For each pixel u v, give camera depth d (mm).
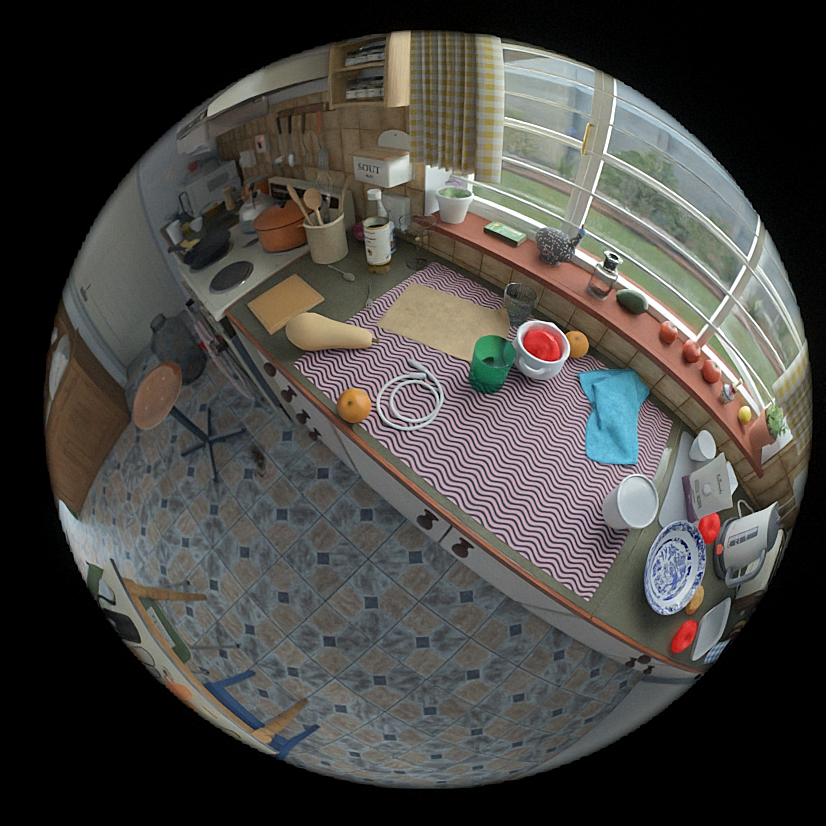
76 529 1033
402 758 759
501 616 1231
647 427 693
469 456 651
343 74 436
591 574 533
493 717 939
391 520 1442
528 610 1241
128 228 1092
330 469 1546
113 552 1113
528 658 1116
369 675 1067
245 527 1372
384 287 879
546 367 677
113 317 1444
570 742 730
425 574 1327
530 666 1092
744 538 414
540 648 1139
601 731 662
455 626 1210
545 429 684
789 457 369
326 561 1332
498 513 597
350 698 987
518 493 616
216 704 429
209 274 950
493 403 710
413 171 746
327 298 856
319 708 929
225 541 1324
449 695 1023
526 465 644
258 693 910
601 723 762
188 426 1322
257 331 797
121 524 1237
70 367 847
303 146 879
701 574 464
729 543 471
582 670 1047
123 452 1479
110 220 816
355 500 1479
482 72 312
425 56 307
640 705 654
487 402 710
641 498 534
